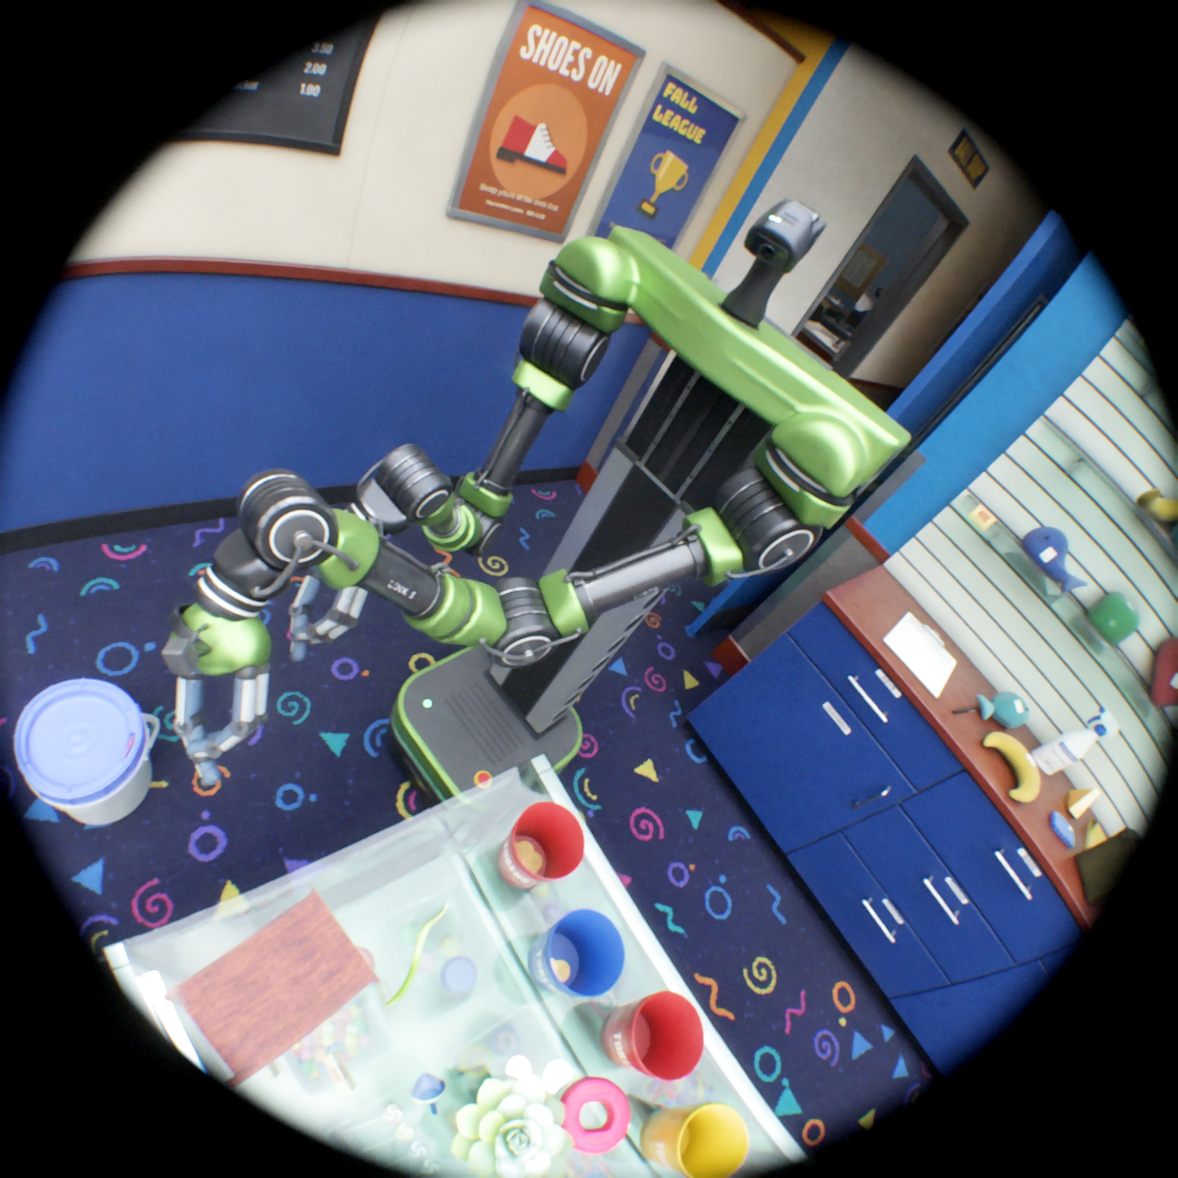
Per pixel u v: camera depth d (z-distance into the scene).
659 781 1.956
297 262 1.378
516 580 0.719
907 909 1.521
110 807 1.112
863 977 1.741
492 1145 0.410
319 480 2.029
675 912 1.655
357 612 0.645
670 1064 0.542
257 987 0.458
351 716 1.639
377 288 1.569
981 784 1.298
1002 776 1.325
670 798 1.928
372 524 0.528
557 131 1.460
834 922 1.733
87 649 1.397
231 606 0.439
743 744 1.890
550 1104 0.459
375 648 1.825
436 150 1.339
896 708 1.455
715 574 0.713
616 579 0.715
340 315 1.570
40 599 1.406
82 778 1.022
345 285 1.505
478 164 1.426
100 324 1.173
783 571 2.393
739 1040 1.455
